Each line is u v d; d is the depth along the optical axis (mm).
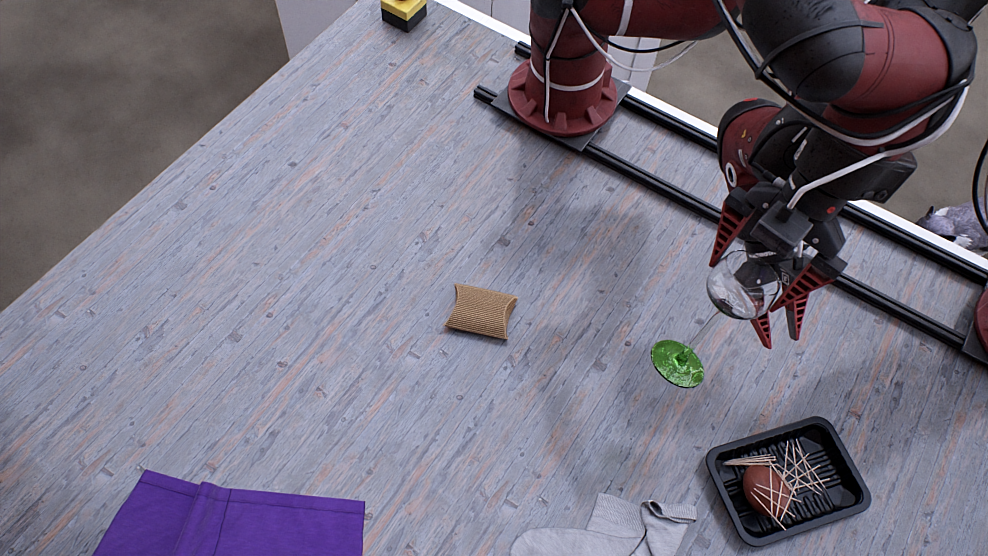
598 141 1466
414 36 1591
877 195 772
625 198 1399
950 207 2319
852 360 1250
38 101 2618
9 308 1239
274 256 1308
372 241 1331
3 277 2269
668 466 1148
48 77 2675
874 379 1234
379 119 1473
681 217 1383
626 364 1231
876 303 1297
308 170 1404
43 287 1261
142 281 1274
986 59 2902
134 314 1242
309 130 1452
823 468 1155
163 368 1197
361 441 1150
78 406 1161
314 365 1209
